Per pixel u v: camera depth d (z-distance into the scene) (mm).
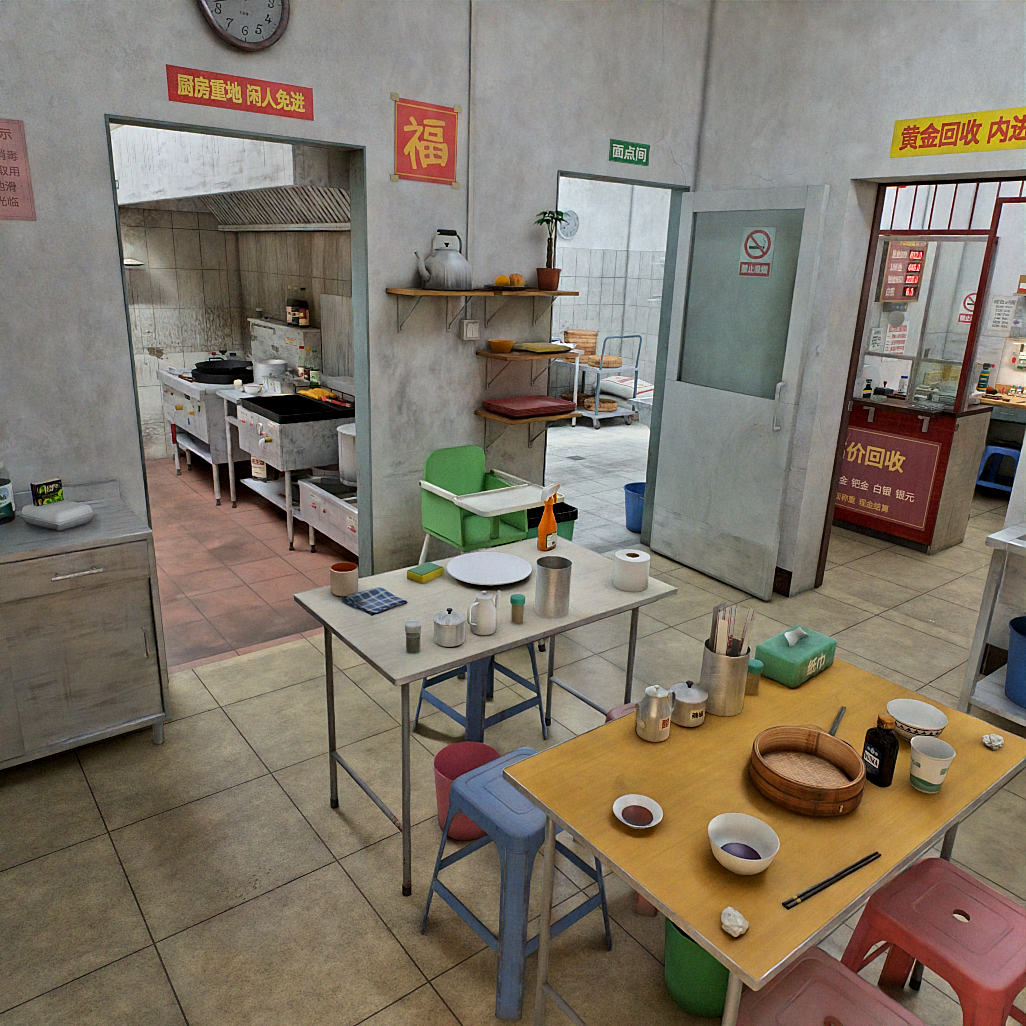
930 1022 1881
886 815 1483
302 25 2890
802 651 1941
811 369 3947
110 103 2592
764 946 1188
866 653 3679
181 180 4288
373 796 2270
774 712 1812
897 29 3385
